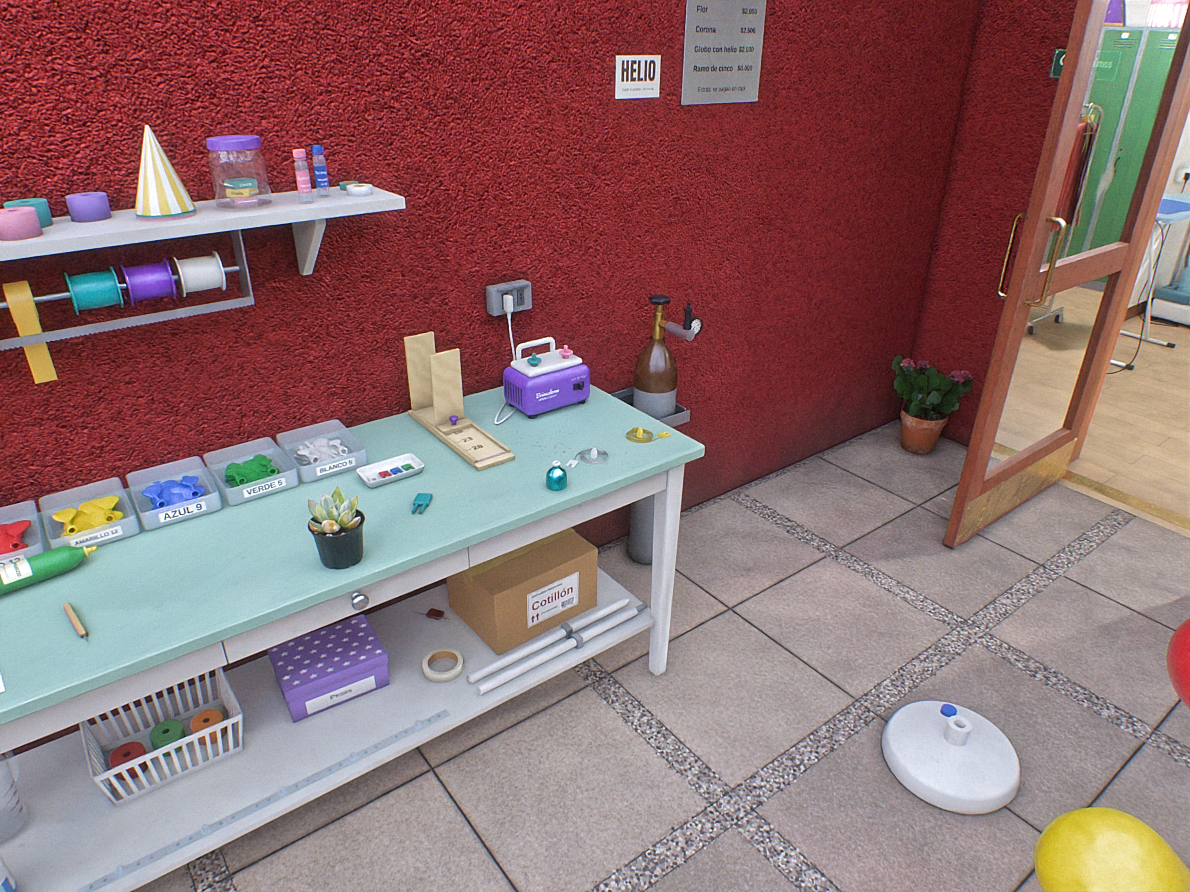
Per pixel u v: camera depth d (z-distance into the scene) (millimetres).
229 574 1471
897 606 2573
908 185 3168
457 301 2125
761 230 2743
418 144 1896
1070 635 2447
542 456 1895
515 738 2078
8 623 1338
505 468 1842
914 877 1731
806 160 2747
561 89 2071
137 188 1577
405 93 1830
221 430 1869
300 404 1965
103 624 1340
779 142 2633
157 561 1504
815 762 2017
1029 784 1951
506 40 1929
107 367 1668
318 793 1692
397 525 1624
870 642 2418
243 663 2145
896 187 3124
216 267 1561
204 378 1800
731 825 1858
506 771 1983
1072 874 1215
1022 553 2841
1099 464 3445
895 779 1966
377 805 1889
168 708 1829
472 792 1926
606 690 2236
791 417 3283
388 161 1868
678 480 1989
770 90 2520
